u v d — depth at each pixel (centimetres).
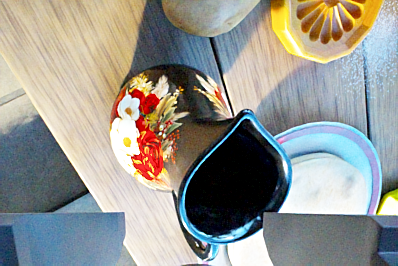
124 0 27.6
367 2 33.5
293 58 35.2
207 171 29.7
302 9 32.1
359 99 40.7
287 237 12.6
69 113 29.9
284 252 12.9
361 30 34.3
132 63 29.9
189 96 24.7
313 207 39.6
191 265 6.1
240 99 35.2
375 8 33.6
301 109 38.4
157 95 25.0
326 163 38.3
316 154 39.1
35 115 102.3
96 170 33.1
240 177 25.0
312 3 32.0
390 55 39.4
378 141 45.0
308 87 37.4
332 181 39.3
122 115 26.1
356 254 8.6
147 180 28.0
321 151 40.4
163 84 25.3
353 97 40.3
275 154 21.1
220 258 42.1
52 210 118.4
